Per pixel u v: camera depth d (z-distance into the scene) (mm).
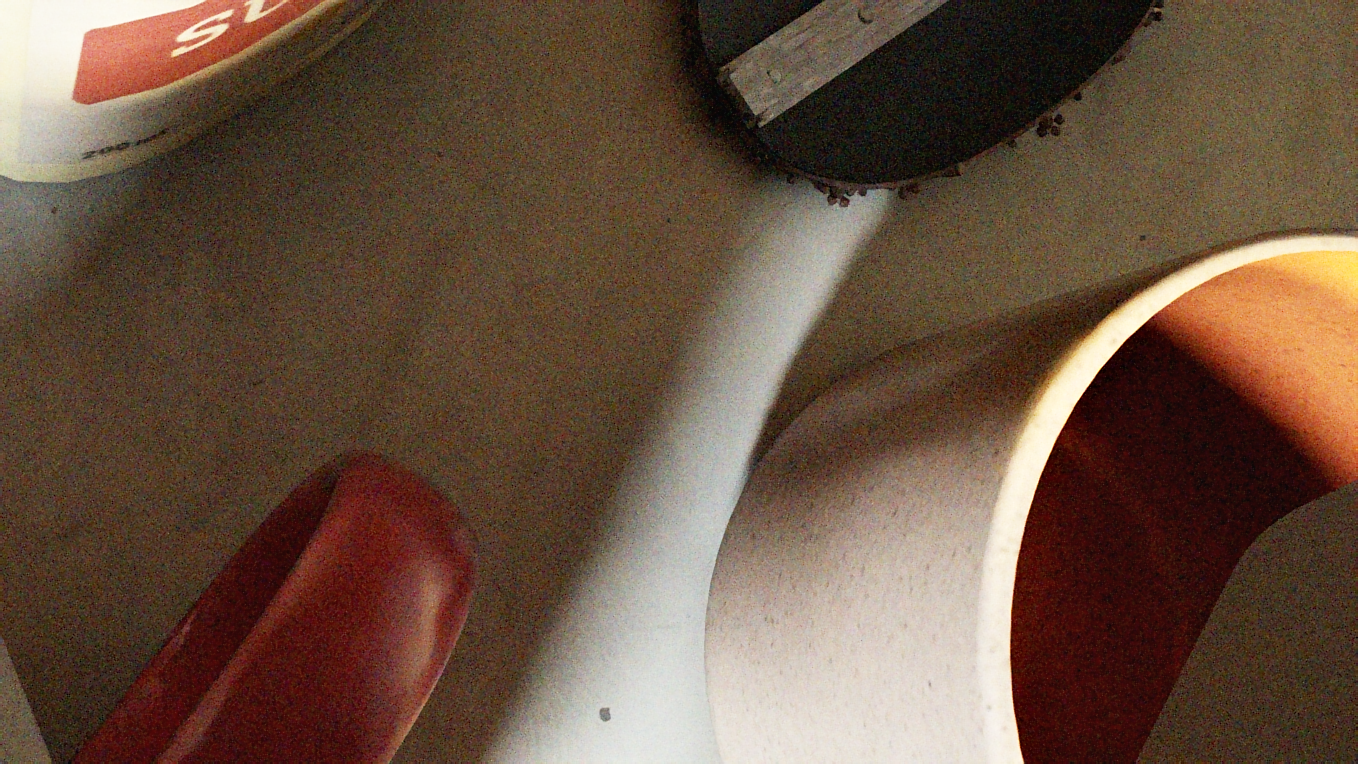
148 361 231
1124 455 268
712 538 251
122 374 230
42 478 226
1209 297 219
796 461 230
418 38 247
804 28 261
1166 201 278
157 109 204
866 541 200
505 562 242
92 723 224
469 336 244
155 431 230
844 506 208
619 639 245
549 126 251
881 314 262
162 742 207
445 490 240
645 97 255
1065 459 267
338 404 238
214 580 213
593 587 245
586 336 249
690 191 256
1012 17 270
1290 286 209
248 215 237
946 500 186
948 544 182
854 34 263
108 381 229
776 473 234
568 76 252
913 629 185
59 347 228
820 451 224
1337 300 210
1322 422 237
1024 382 185
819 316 259
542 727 241
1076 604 265
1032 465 176
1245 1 287
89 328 229
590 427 247
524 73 250
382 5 246
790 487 226
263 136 239
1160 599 269
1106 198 275
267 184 238
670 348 252
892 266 263
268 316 236
